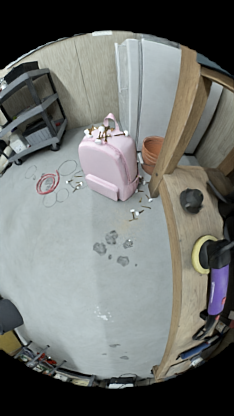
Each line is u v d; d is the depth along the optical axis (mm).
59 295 503
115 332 398
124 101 489
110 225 628
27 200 736
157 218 620
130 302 475
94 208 668
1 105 309
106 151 354
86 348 328
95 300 491
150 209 640
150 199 635
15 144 669
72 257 582
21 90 316
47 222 662
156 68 167
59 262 575
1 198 791
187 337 170
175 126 243
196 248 301
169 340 226
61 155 855
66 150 871
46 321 418
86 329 411
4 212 728
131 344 341
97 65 332
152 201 655
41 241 622
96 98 694
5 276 531
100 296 499
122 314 449
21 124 709
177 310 279
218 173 418
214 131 426
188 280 288
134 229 611
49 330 383
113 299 489
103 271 548
